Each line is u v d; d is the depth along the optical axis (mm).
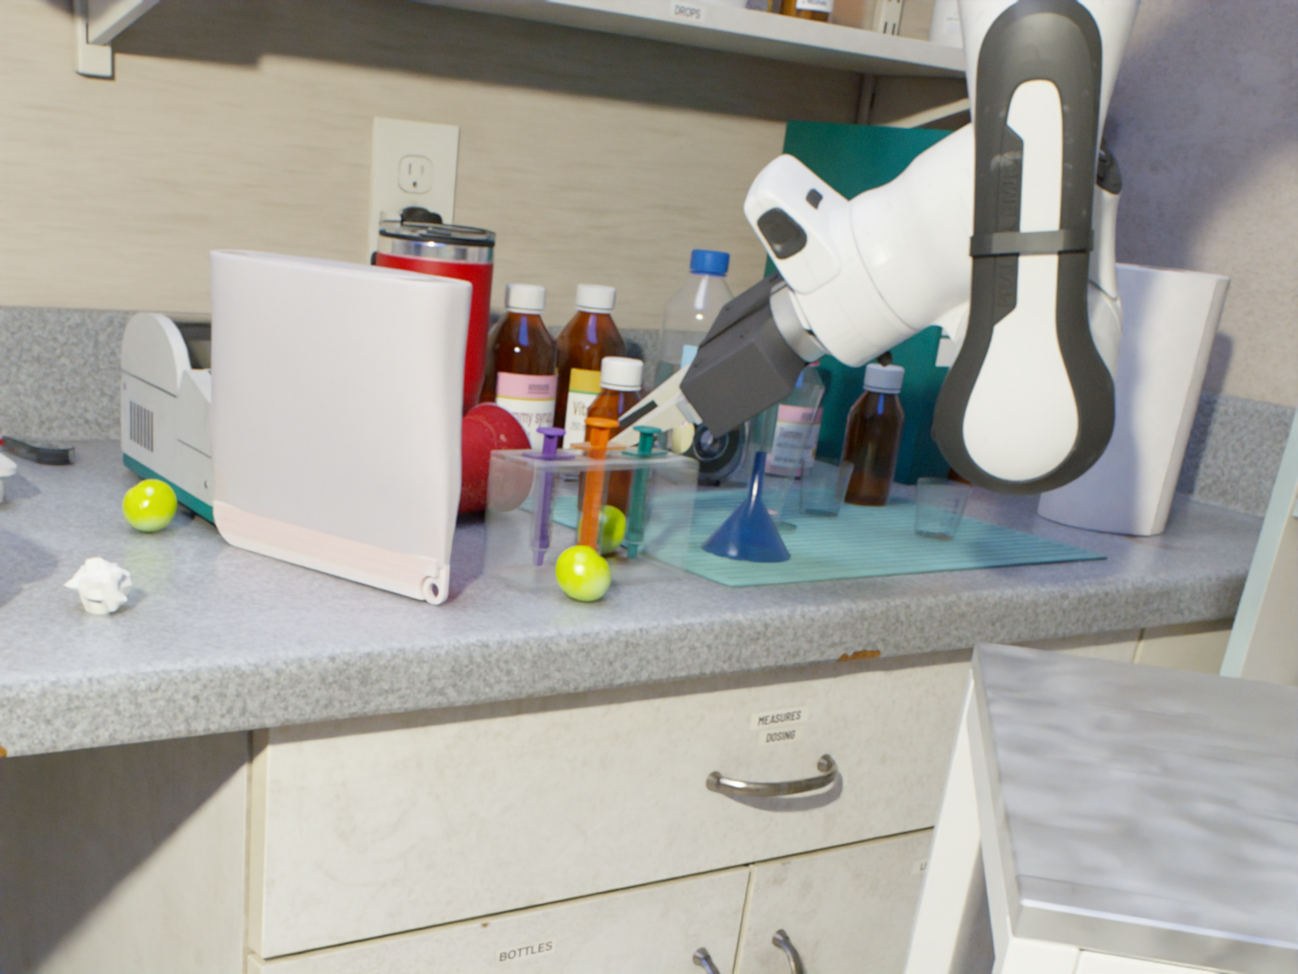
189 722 852
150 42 1301
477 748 999
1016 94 854
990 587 1189
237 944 990
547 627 971
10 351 1316
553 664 973
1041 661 946
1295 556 1313
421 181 1470
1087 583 1240
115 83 1299
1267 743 838
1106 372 934
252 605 953
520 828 1045
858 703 1178
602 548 1148
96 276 1351
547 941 1100
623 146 1577
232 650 868
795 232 995
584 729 1041
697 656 1036
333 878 978
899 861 1281
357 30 1388
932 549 1280
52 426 1360
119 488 1212
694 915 1173
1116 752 799
